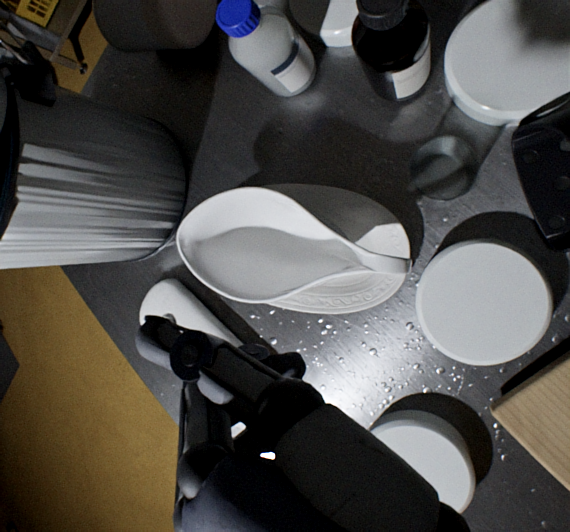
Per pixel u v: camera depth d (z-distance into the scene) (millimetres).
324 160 395
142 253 499
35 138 296
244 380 109
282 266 396
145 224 443
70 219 349
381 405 371
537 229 295
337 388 395
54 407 2082
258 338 442
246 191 354
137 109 525
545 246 292
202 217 373
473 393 325
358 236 373
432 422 326
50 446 2136
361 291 366
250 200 365
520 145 291
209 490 90
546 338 293
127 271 544
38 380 2149
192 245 381
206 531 87
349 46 373
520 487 304
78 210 351
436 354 342
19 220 304
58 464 2107
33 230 323
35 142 296
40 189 308
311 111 399
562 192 277
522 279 280
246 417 104
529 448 278
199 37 432
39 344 2119
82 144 340
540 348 296
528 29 269
